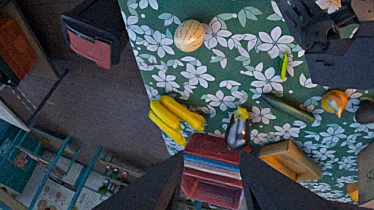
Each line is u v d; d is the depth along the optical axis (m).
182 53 0.669
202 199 1.230
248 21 0.516
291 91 0.650
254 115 0.801
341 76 0.223
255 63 0.613
